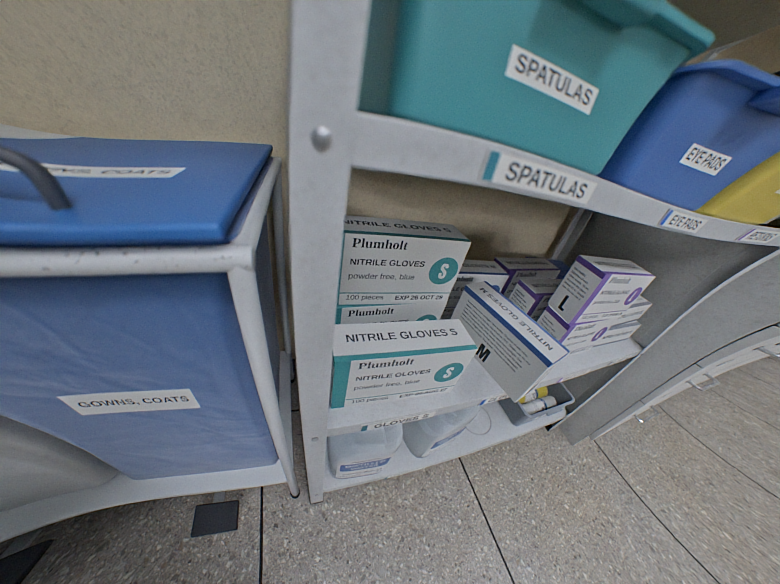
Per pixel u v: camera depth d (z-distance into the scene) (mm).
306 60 101
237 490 633
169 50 360
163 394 285
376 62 174
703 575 624
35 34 323
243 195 224
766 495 840
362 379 342
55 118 371
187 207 172
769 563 686
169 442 369
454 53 138
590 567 586
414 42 131
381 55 161
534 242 899
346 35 98
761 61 656
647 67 163
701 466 874
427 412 401
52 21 319
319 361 239
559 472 797
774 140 253
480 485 745
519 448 863
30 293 172
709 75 185
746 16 429
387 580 528
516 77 151
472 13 124
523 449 861
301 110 114
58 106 364
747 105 213
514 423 793
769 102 207
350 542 584
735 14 425
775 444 1039
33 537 418
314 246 163
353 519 630
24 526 399
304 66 102
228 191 211
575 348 539
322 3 89
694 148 234
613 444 905
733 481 852
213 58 384
